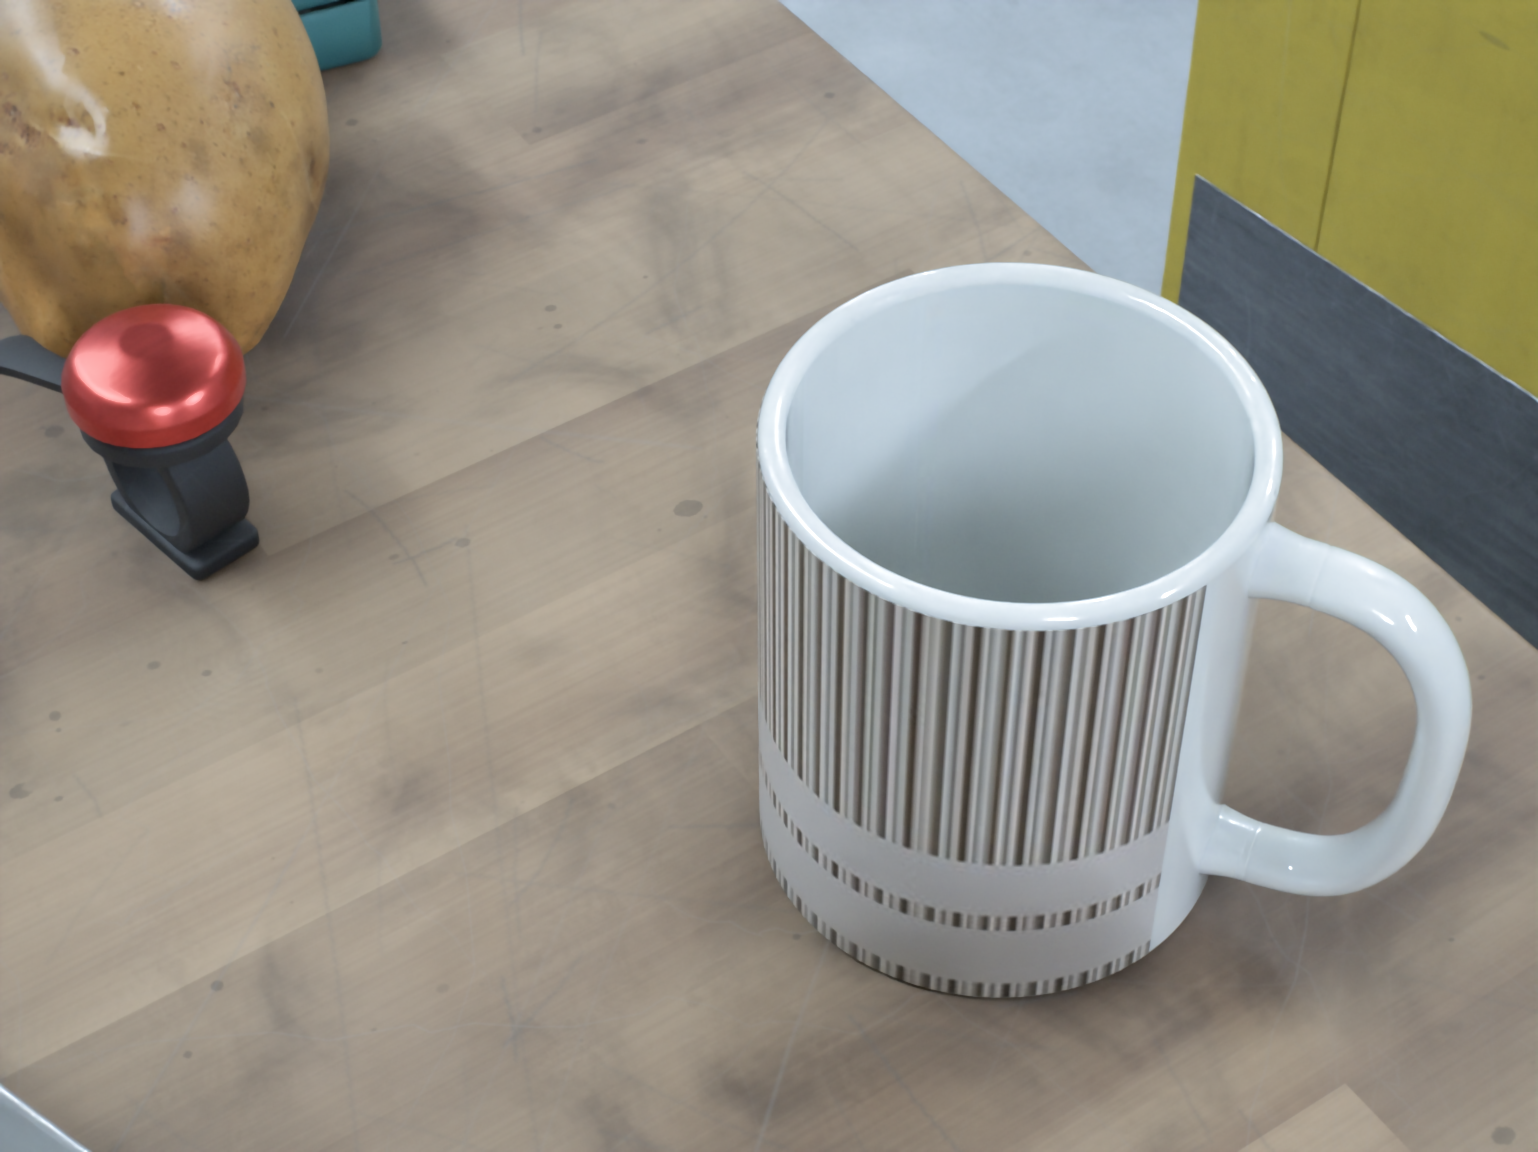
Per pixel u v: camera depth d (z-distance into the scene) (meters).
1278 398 1.534
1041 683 0.419
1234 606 0.429
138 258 0.542
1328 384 1.495
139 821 0.505
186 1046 0.472
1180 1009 0.476
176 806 0.508
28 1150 0.416
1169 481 0.477
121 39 0.548
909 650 0.420
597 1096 0.464
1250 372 0.446
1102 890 0.460
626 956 0.484
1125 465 0.484
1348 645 0.534
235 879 0.496
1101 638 0.413
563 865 0.498
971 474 0.495
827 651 0.433
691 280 0.608
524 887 0.495
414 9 0.679
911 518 0.500
